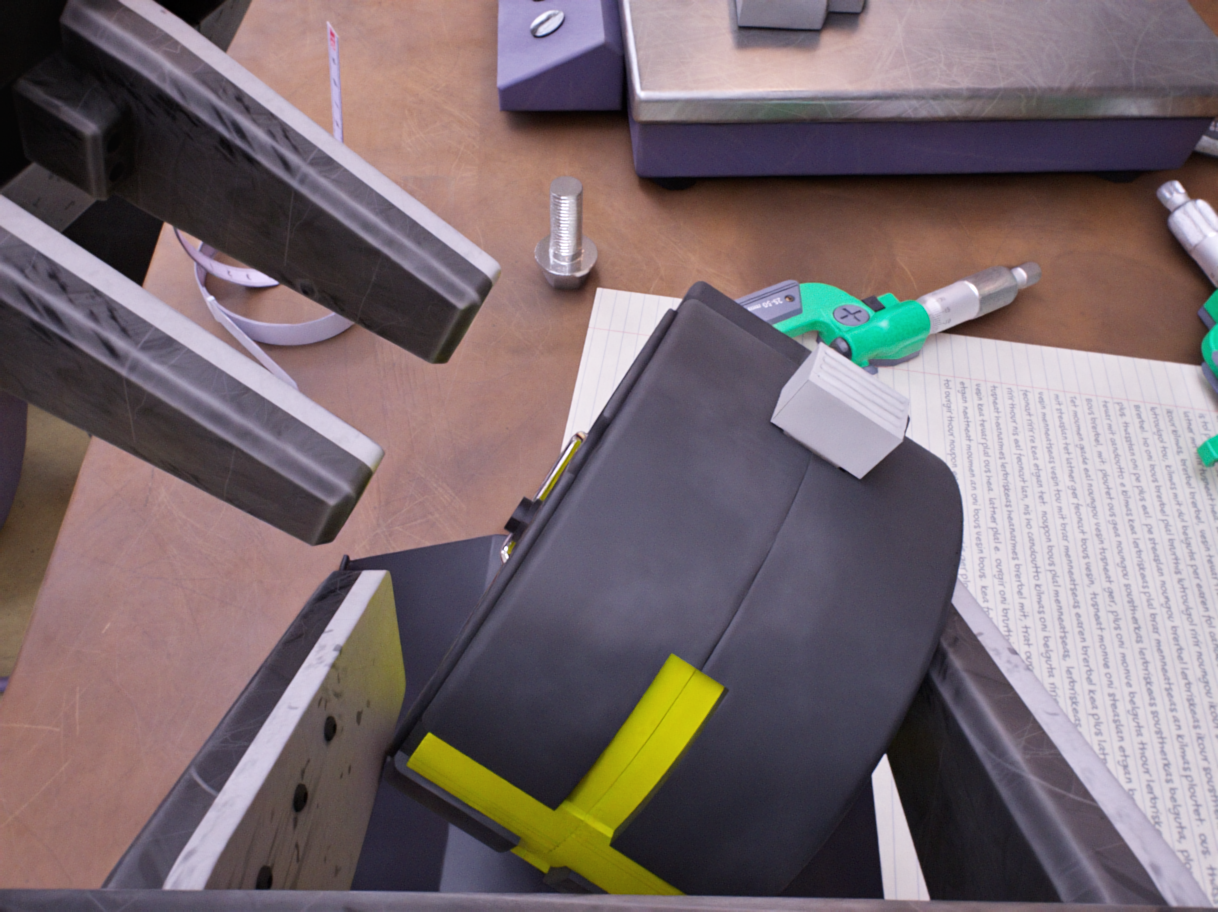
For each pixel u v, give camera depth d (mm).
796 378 100
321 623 101
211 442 103
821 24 468
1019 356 435
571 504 89
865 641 91
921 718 96
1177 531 379
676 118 445
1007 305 456
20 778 309
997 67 455
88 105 112
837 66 452
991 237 486
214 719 322
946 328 430
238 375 102
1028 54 463
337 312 135
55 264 96
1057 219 496
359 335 432
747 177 510
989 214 497
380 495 379
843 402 94
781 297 424
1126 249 483
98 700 325
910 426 408
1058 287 465
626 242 475
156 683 330
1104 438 407
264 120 114
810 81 444
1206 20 622
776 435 99
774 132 466
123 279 99
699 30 468
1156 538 377
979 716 84
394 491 381
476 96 548
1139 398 421
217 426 100
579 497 90
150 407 102
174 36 111
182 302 441
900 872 299
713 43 461
